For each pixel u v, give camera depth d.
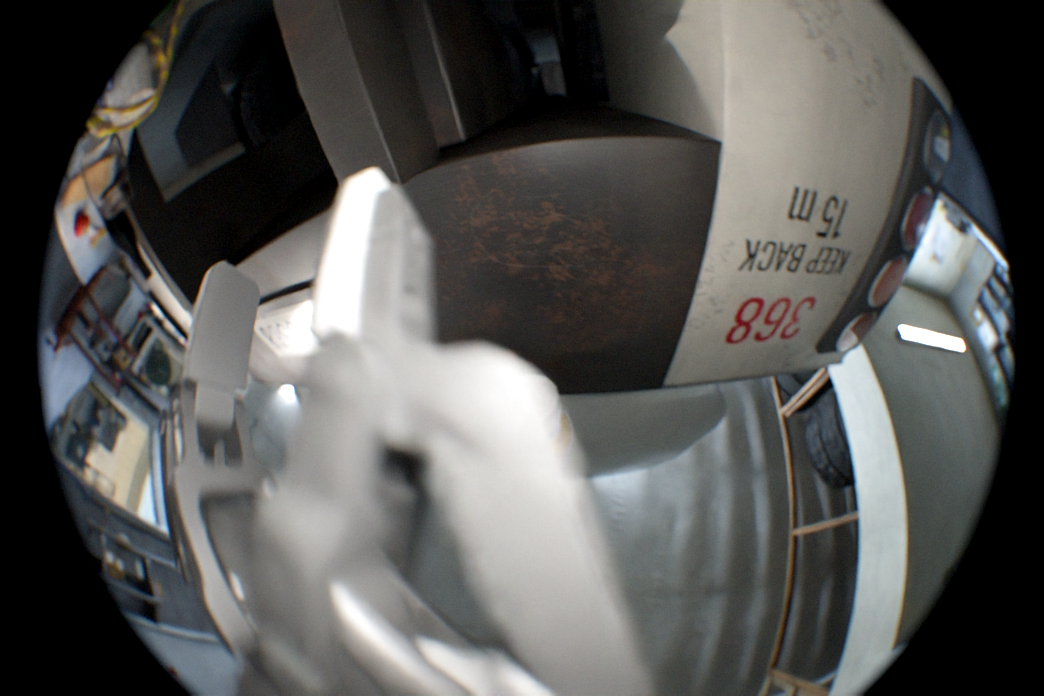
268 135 0.655
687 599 1.773
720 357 0.386
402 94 0.162
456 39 0.183
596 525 2.705
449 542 2.777
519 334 0.384
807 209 0.178
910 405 0.611
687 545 2.241
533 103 1.039
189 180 0.338
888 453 0.536
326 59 0.092
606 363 0.420
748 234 0.224
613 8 0.245
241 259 0.333
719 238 0.236
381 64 0.126
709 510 2.459
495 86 0.348
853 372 1.041
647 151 0.187
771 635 0.942
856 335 0.261
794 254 0.223
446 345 0.418
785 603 0.845
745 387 3.474
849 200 0.143
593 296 0.320
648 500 2.780
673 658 1.262
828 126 0.100
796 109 0.107
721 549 2.060
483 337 0.395
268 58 0.398
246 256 0.318
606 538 2.569
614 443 0.838
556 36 0.908
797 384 2.153
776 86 0.101
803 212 0.182
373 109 0.134
